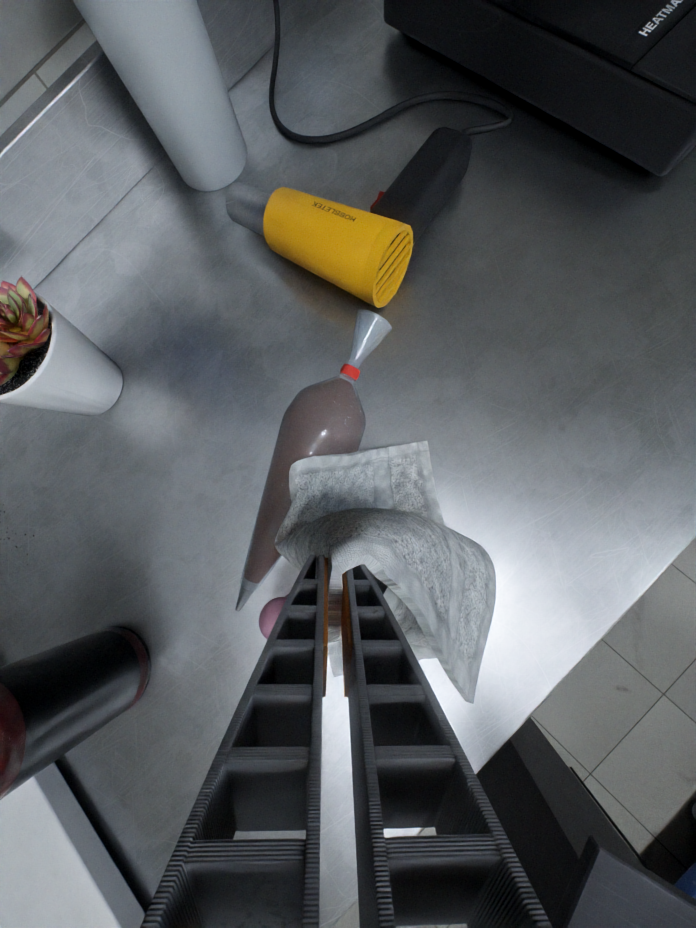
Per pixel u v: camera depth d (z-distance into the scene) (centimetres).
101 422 34.3
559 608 25.6
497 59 31.1
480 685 25.6
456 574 16.4
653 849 91.8
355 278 27.7
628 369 27.6
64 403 29.7
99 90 31.6
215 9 33.5
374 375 30.8
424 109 34.7
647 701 97.4
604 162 30.8
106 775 28.6
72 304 37.4
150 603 30.5
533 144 32.2
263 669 6.1
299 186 35.4
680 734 95.0
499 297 30.2
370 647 6.6
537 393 28.4
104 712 24.3
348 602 7.9
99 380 31.2
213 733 27.9
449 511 27.9
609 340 28.2
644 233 29.2
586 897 22.4
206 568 30.2
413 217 27.9
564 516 26.6
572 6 26.8
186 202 37.3
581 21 26.5
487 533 27.2
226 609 29.4
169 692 28.9
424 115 34.5
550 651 25.2
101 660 25.2
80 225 37.6
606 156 30.9
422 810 5.3
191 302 35.1
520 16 28.0
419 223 28.8
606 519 26.1
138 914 25.6
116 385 33.5
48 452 34.7
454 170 29.1
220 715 28.0
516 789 40.5
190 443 32.5
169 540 31.2
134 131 35.5
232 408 32.4
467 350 29.9
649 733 96.1
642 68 25.1
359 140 35.2
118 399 34.5
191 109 29.7
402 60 36.1
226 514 30.8
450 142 28.8
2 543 33.8
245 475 31.1
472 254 31.3
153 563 31.0
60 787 27.9
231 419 32.2
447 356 30.1
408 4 33.1
